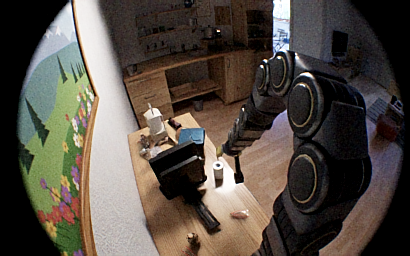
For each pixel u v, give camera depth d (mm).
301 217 108
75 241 135
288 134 2195
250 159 1941
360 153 91
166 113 2354
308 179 100
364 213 1127
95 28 690
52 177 153
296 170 116
